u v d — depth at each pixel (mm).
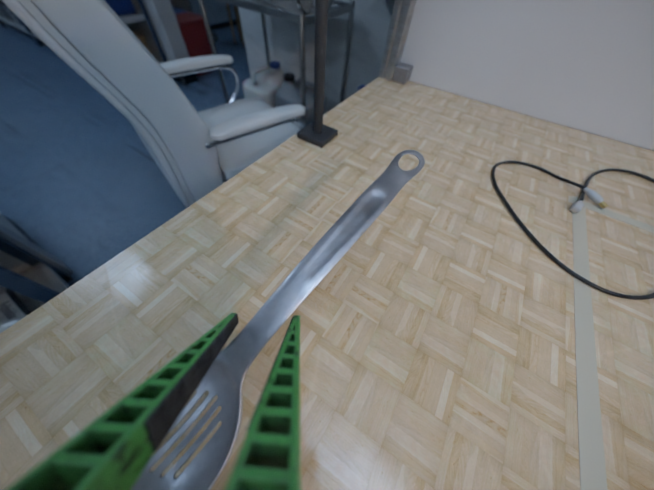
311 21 995
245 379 218
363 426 203
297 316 168
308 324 251
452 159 453
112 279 267
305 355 233
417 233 336
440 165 438
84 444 90
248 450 84
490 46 544
